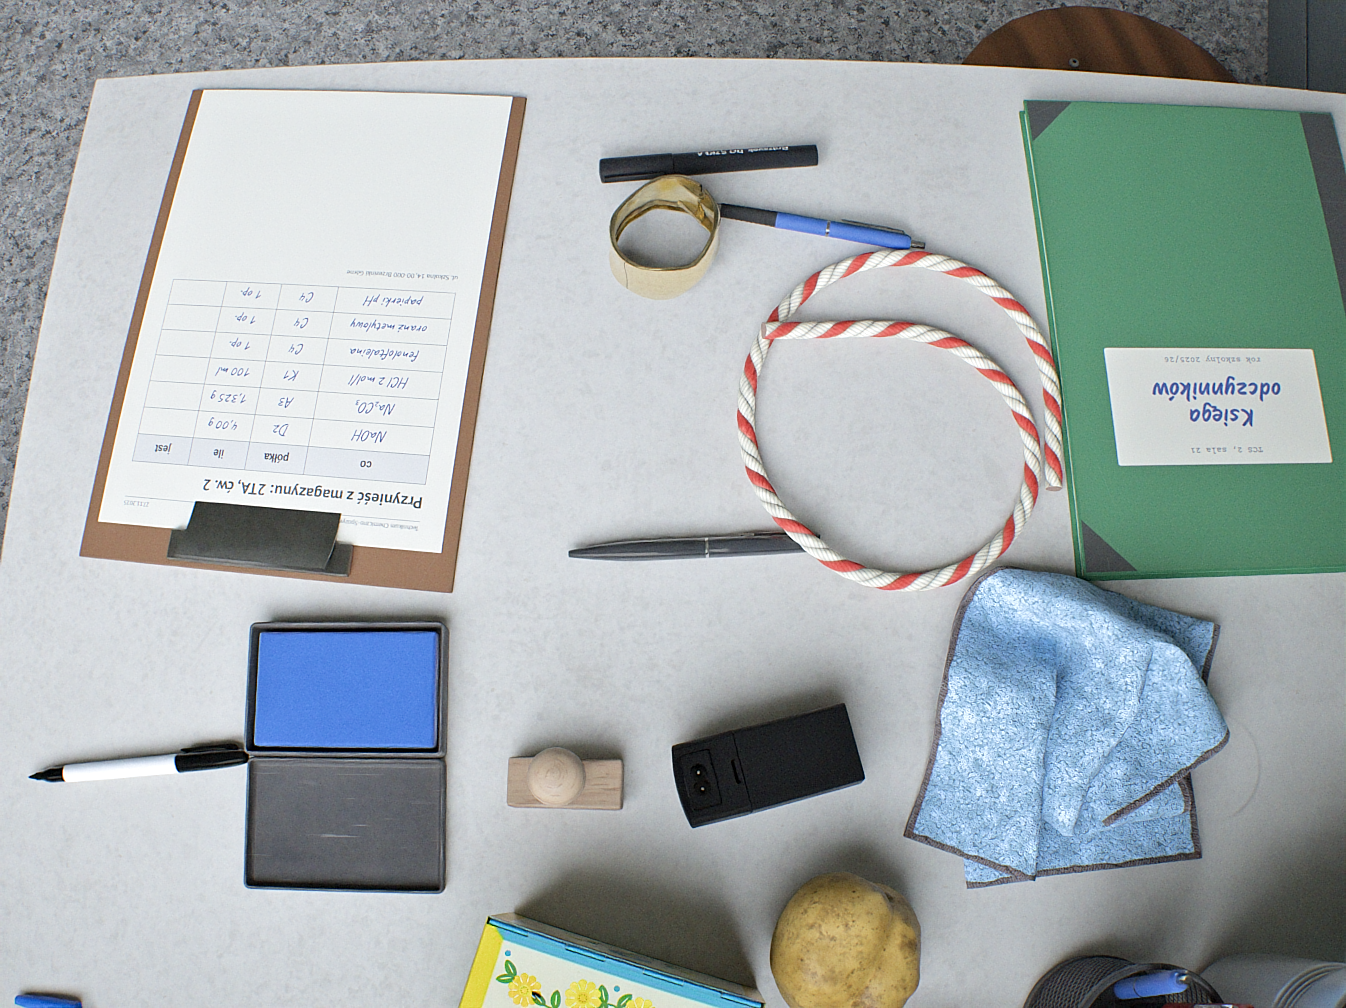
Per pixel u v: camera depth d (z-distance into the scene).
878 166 0.781
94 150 0.798
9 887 0.663
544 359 0.748
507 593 0.709
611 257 0.752
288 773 0.679
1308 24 1.518
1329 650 0.690
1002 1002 0.641
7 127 1.692
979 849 0.650
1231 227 0.750
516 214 0.775
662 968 0.594
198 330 0.754
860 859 0.665
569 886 0.663
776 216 0.761
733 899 0.660
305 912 0.660
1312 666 0.688
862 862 0.664
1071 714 0.655
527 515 0.721
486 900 0.661
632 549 0.703
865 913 0.597
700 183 0.734
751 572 0.710
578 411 0.738
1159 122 0.772
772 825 0.671
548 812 0.674
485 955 0.574
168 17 1.737
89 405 0.745
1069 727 0.652
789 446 0.730
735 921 0.657
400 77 0.806
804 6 1.715
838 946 0.593
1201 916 0.651
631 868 0.665
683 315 0.754
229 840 0.671
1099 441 0.712
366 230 0.770
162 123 0.802
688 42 1.700
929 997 0.643
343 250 0.767
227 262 0.766
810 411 0.736
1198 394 0.719
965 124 0.789
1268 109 0.793
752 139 0.788
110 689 0.696
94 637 0.704
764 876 0.663
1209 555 0.692
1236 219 0.752
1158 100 0.794
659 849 0.668
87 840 0.671
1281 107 0.793
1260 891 0.653
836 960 0.592
